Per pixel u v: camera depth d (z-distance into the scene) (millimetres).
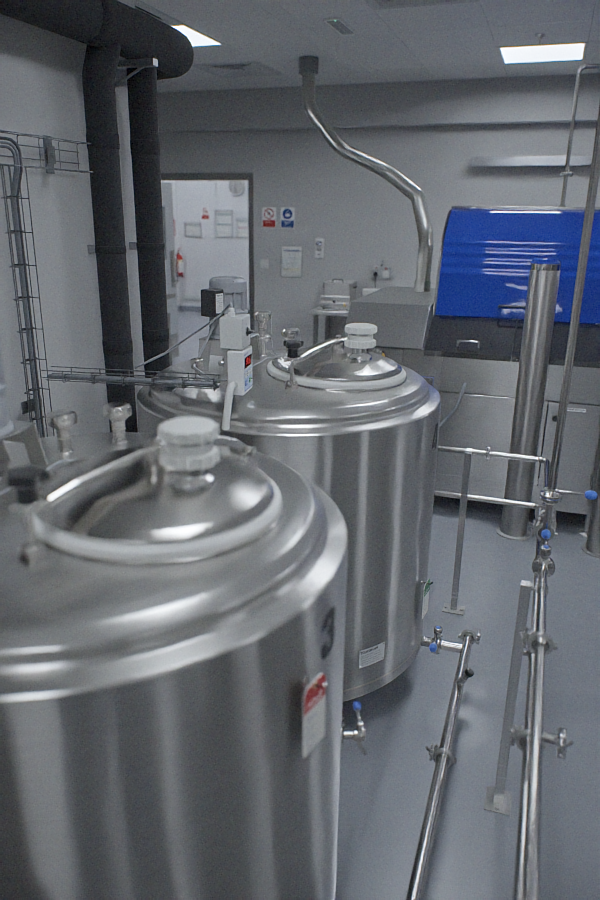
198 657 1047
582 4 3926
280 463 1680
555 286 3641
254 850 1238
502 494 4211
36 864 1056
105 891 1099
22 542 1227
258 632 1112
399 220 6838
